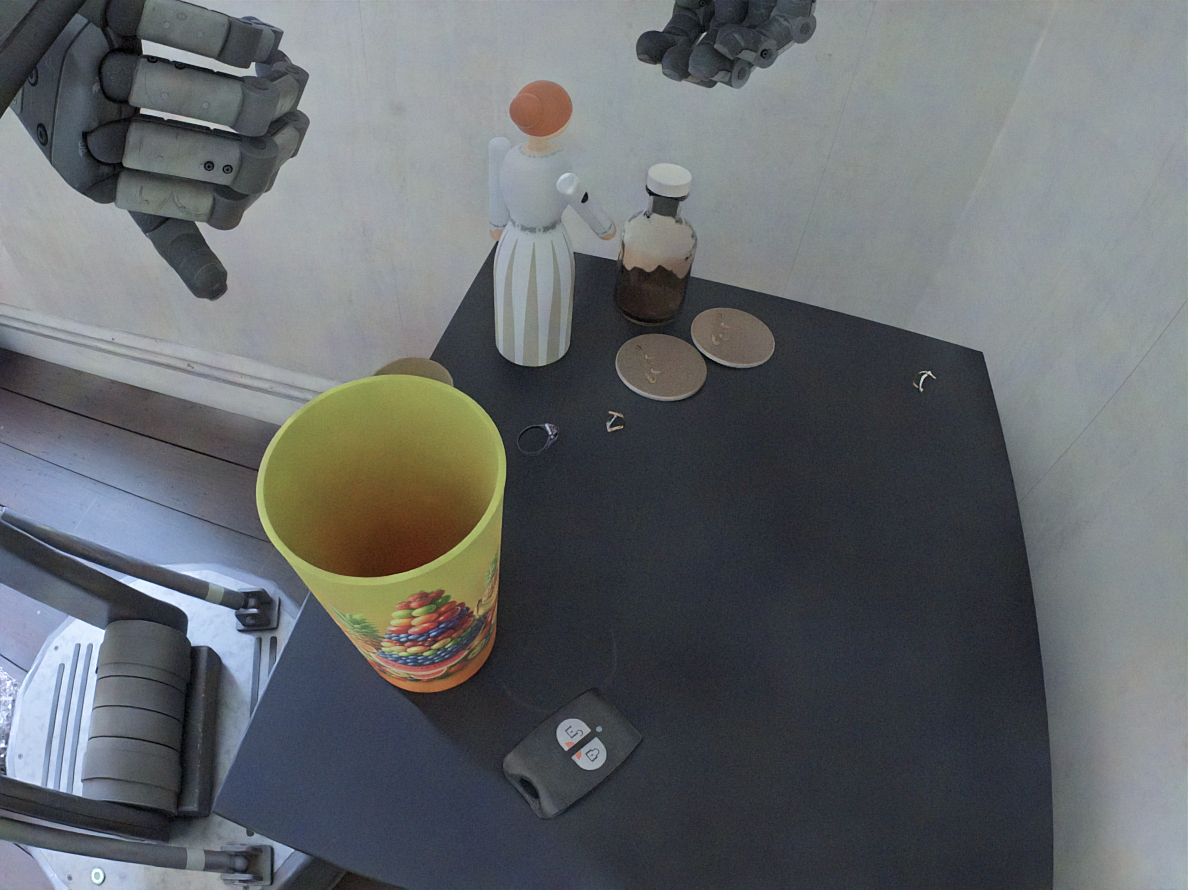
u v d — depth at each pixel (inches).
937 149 24.81
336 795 9.80
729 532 13.59
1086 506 15.01
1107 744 11.67
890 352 17.56
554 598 12.43
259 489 7.64
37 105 6.37
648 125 27.74
